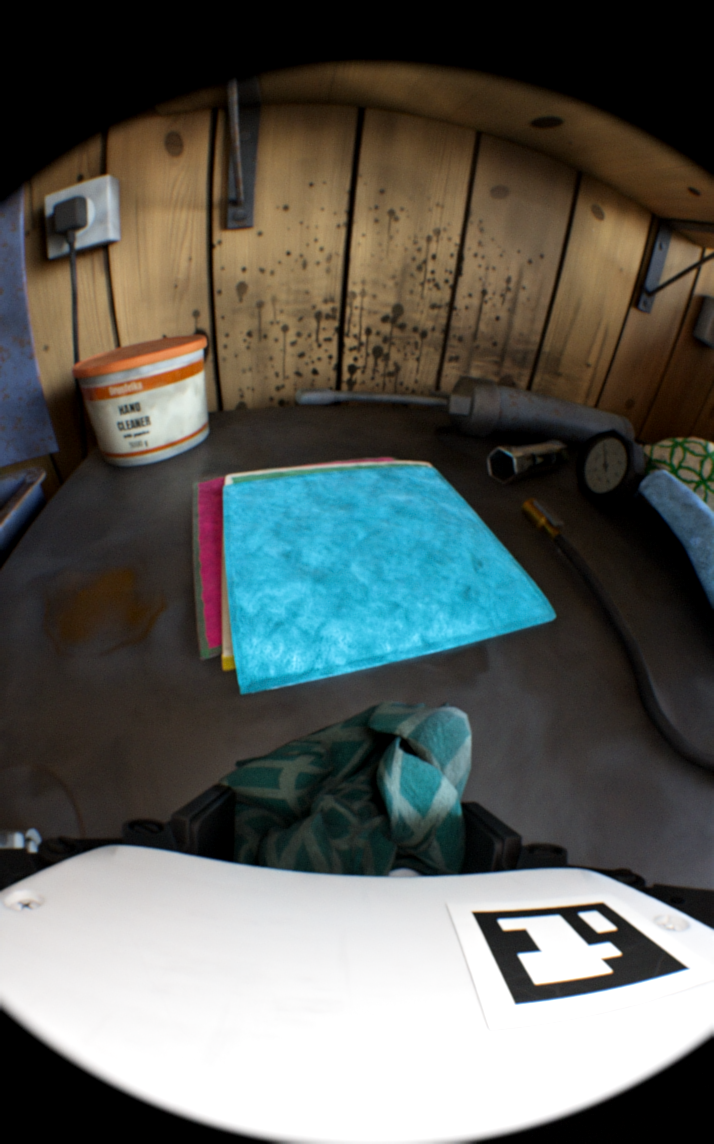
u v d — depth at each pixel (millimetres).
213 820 88
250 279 308
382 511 251
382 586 201
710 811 123
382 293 347
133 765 126
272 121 157
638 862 111
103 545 216
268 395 426
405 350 409
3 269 146
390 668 174
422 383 448
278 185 224
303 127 169
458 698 166
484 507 284
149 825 71
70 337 288
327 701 159
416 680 171
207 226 246
